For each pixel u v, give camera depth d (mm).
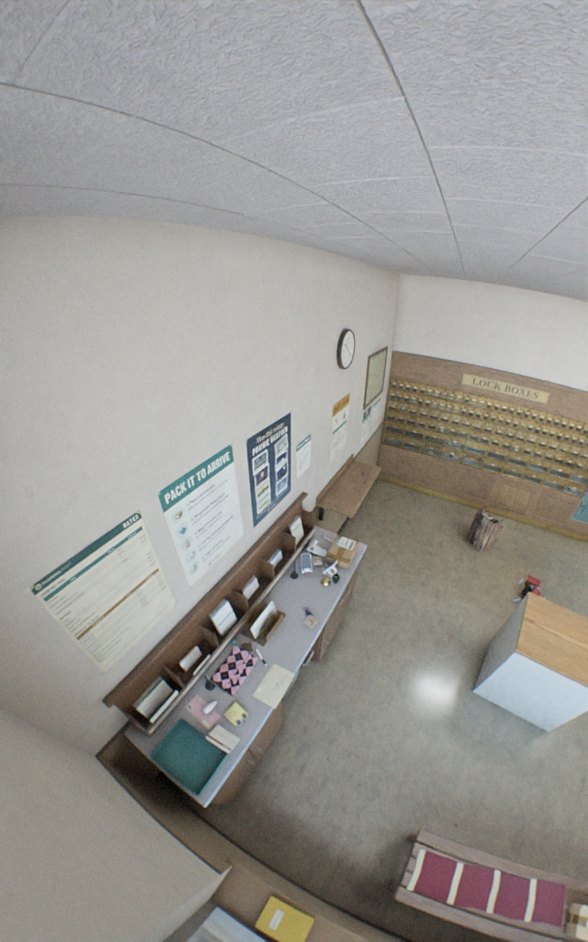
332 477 2982
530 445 3432
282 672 1555
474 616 2734
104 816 591
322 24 136
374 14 121
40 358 644
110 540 984
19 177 316
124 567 1063
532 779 1409
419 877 871
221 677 1495
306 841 1291
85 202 511
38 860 257
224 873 760
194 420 1213
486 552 3471
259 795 1547
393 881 1024
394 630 2692
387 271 2908
